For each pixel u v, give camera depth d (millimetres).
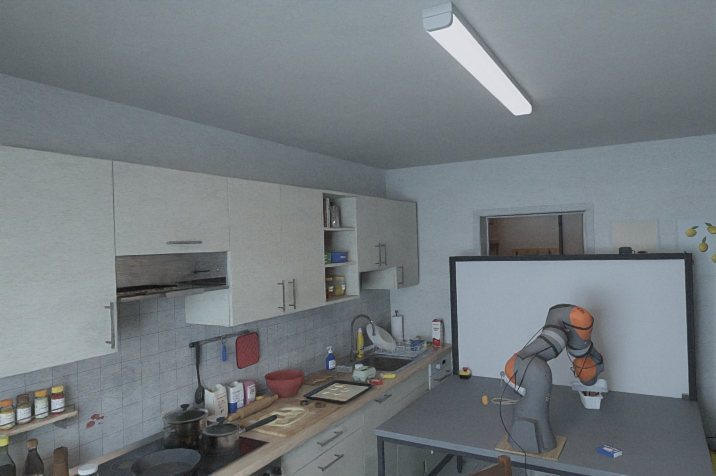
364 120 2749
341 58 1819
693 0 1452
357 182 4191
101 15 1429
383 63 1884
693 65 2017
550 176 3963
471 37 1578
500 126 3002
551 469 2360
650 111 2751
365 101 2381
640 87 2296
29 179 1624
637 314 3307
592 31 1650
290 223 2830
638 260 3300
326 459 2631
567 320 2677
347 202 3519
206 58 1778
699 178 3490
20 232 1596
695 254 3493
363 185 4281
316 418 2554
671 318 3211
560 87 2257
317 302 3042
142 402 2330
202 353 2655
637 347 3310
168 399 2458
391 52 1777
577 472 2294
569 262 3514
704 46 1815
